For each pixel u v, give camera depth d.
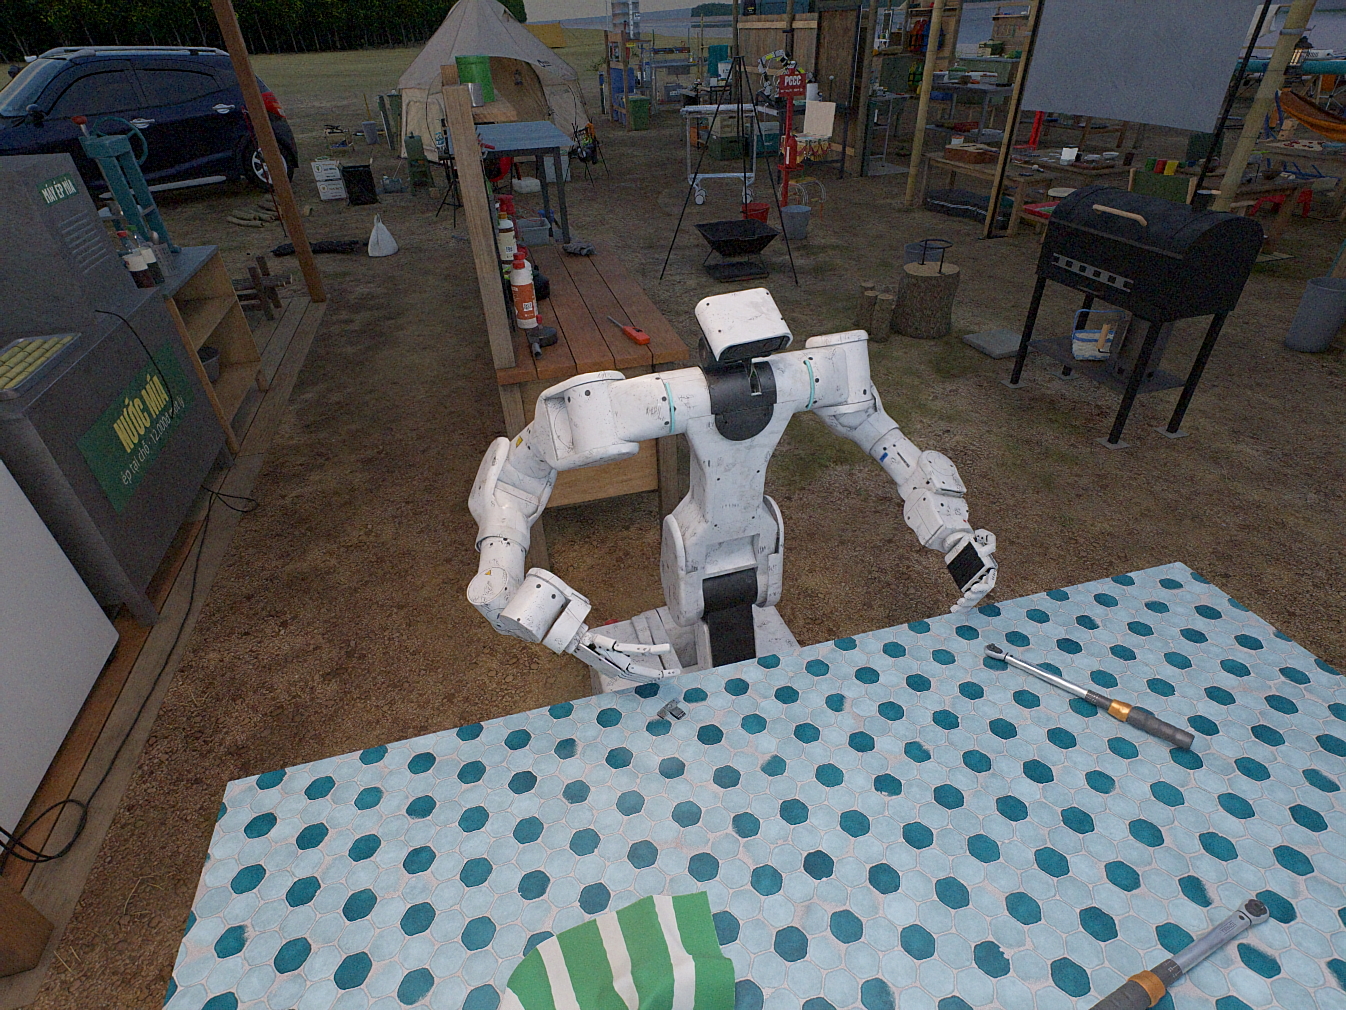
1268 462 3.132
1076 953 0.841
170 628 2.495
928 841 0.957
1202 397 3.662
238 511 3.096
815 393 1.167
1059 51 5.290
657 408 1.099
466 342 4.683
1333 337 4.013
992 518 2.861
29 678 1.969
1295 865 0.919
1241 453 3.202
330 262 6.431
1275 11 9.392
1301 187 5.315
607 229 7.139
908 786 1.025
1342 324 3.980
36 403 2.090
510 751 1.098
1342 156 6.243
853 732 1.105
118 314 2.709
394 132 14.518
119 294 2.816
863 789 1.023
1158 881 0.906
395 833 0.993
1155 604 1.318
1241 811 0.980
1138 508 2.883
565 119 11.151
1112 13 4.835
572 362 2.191
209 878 0.952
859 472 3.183
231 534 2.954
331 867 0.957
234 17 4.520
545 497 1.337
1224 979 0.816
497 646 2.362
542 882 0.929
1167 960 0.815
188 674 2.310
